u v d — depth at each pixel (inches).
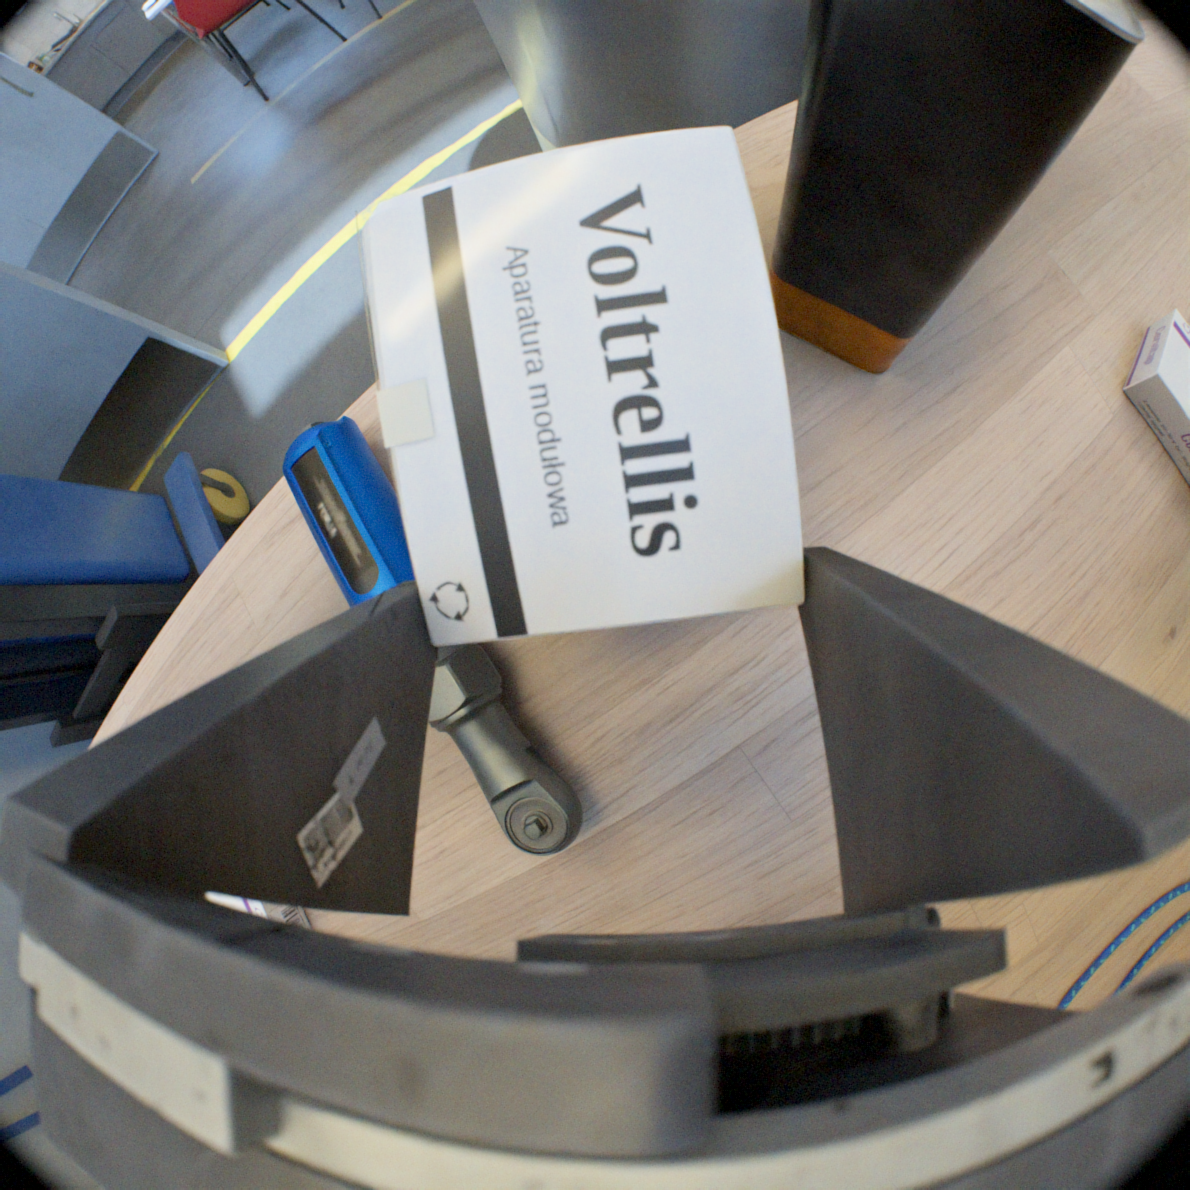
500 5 10.97
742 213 3.28
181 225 57.23
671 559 4.11
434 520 4.22
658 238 3.42
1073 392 7.10
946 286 4.88
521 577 4.28
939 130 2.80
